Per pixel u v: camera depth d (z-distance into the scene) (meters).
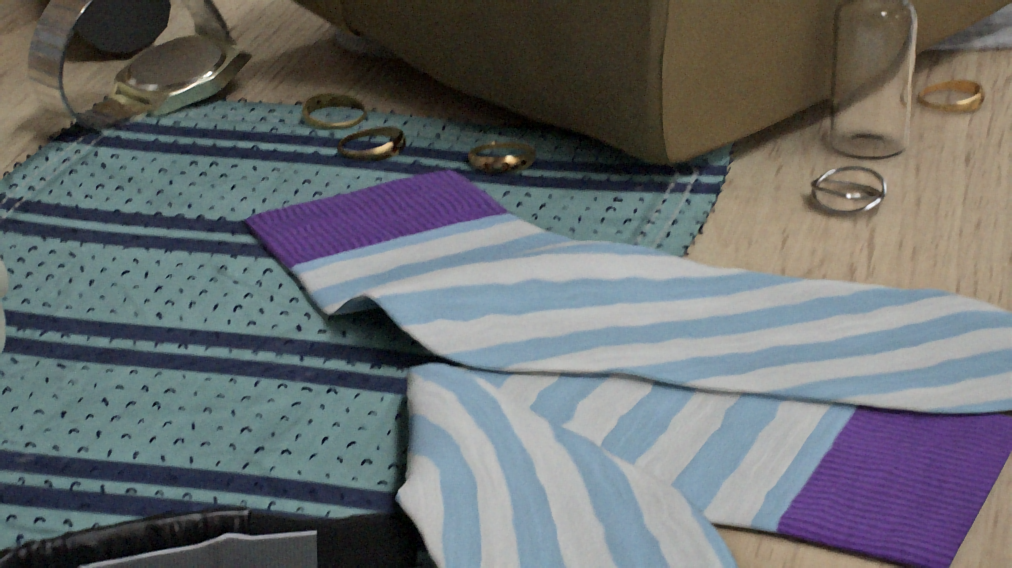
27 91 0.633
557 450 0.412
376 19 0.597
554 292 0.475
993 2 0.629
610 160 0.563
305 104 0.596
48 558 0.353
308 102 0.599
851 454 0.420
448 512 0.375
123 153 0.579
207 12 0.615
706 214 0.531
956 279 0.496
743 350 0.460
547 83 0.551
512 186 0.550
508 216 0.526
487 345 0.457
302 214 0.531
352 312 0.486
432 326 0.457
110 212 0.543
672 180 0.549
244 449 0.431
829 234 0.521
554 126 0.593
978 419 0.432
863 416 0.434
